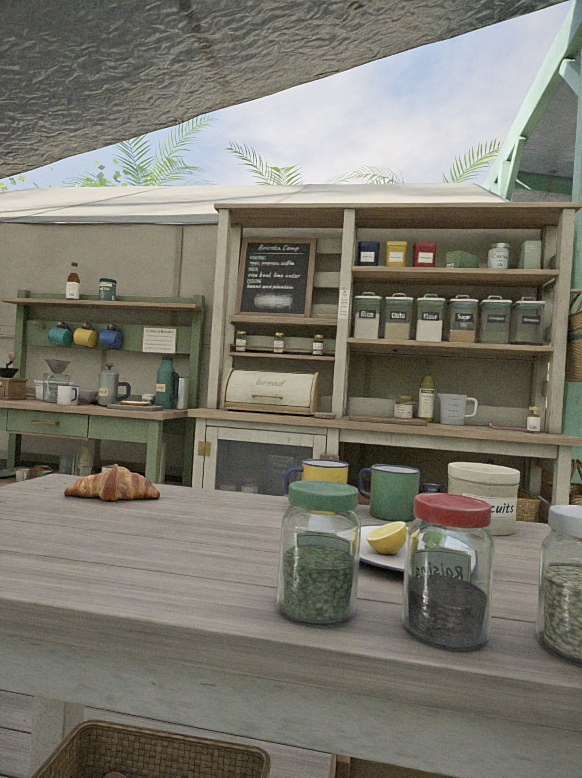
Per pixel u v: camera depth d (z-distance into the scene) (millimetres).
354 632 446
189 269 2528
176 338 2468
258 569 584
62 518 740
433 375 2323
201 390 2517
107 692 508
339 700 466
